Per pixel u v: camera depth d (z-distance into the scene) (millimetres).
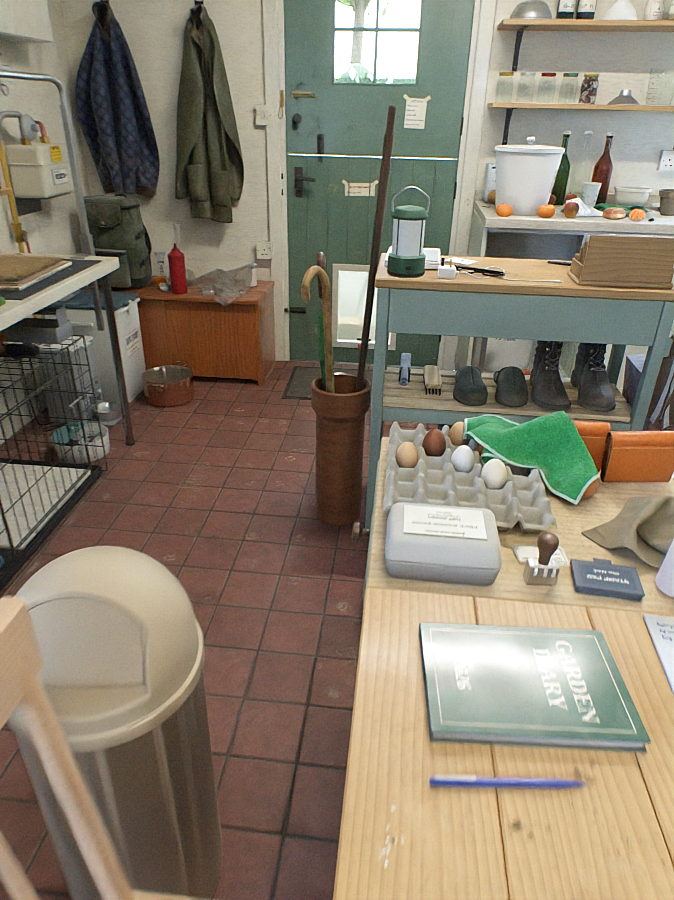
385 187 1754
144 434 2790
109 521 2204
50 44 2859
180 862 1002
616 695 655
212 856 1100
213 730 1475
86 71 2952
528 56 2811
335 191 3170
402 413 1916
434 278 1730
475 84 2867
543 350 1973
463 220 3148
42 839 1252
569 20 2554
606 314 1708
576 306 1706
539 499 1005
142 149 3139
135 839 918
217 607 1838
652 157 2942
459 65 2856
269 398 3159
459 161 3040
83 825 644
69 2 2911
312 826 1284
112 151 3041
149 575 861
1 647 529
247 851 1237
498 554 824
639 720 629
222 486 2424
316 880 1193
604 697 653
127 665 828
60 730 607
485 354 2973
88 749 800
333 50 2887
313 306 3464
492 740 621
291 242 3314
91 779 837
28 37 2427
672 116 2857
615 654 726
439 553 829
